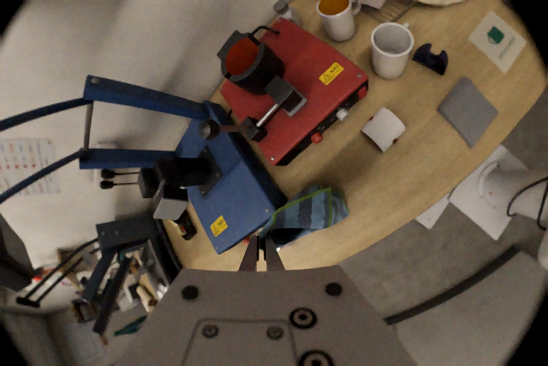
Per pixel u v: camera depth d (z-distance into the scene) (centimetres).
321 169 40.2
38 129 23.6
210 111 47.7
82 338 145.7
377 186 33.4
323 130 36.5
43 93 19.7
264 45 26.2
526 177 11.5
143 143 57.4
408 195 29.8
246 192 42.0
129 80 35.8
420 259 82.4
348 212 36.9
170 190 32.9
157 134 58.8
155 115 51.4
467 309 46.2
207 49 42.8
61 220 50.6
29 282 9.7
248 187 41.5
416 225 84.7
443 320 54.3
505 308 26.1
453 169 24.0
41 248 48.5
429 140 26.5
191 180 44.0
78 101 20.7
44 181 33.7
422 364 41.2
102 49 24.4
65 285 95.7
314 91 31.5
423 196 28.0
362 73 26.1
